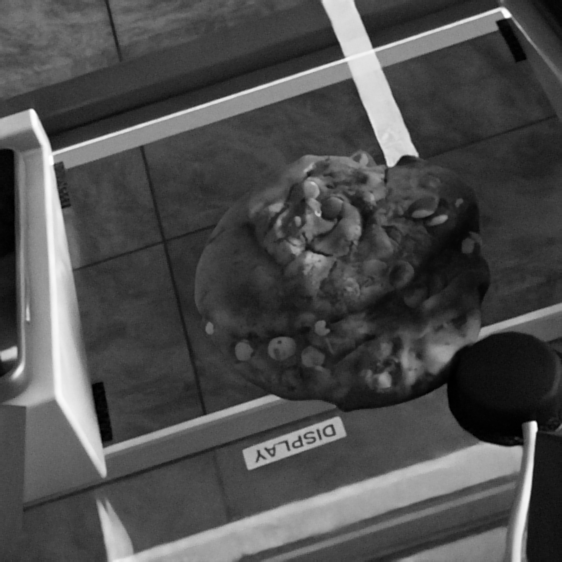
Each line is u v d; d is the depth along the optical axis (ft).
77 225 6.250
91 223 6.240
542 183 5.835
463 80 6.304
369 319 1.577
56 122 2.018
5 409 0.357
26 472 1.523
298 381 1.549
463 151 6.039
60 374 1.481
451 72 6.351
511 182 5.874
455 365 1.533
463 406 1.515
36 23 7.196
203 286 1.623
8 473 0.364
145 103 2.028
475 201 1.617
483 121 6.123
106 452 2.538
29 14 7.253
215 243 1.641
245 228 1.629
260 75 2.014
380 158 6.116
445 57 6.419
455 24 2.001
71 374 1.541
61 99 2.020
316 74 2.006
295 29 2.008
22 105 2.030
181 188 6.258
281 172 1.681
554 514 0.358
